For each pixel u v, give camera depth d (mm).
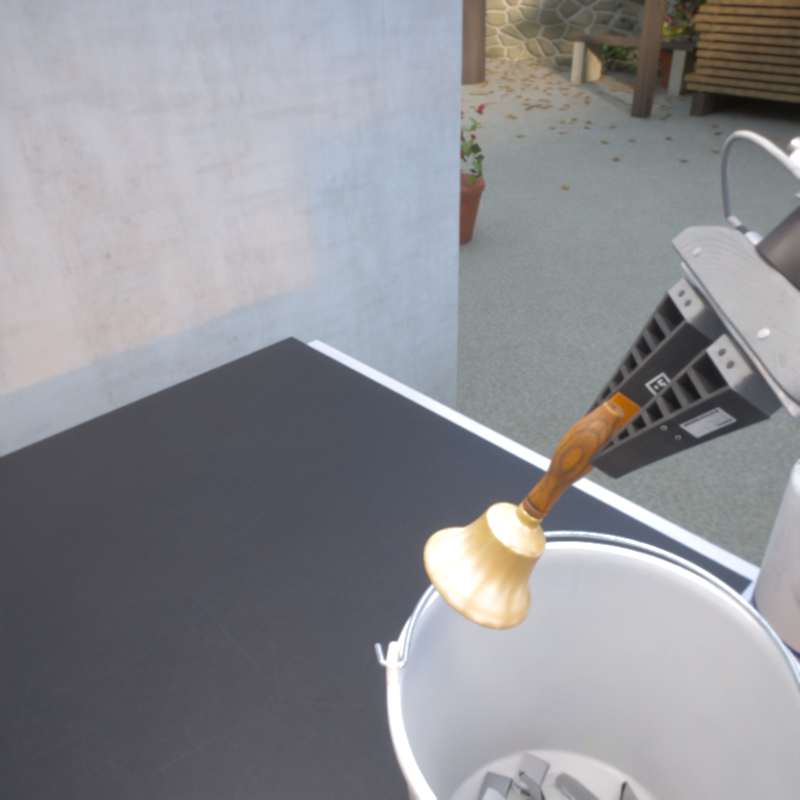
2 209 1413
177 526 1132
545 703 766
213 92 1611
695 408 377
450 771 741
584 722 770
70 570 1060
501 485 1193
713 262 407
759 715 598
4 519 1158
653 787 750
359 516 1140
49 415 1632
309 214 1909
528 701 762
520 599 490
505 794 749
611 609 693
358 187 1986
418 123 2046
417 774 492
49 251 1501
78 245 1536
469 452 1271
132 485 1221
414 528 1113
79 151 1468
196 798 774
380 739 824
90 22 1396
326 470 1240
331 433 1331
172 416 1393
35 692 889
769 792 579
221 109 1638
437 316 2413
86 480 1236
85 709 867
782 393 346
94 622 978
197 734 836
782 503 752
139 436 1340
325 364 1544
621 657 713
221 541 1102
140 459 1281
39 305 1528
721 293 389
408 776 493
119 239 1591
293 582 1028
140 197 1588
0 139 1366
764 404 366
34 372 1573
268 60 1671
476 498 1168
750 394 362
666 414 392
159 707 867
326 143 1863
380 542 1090
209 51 1571
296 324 2018
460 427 1335
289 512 1152
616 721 752
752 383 358
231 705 866
